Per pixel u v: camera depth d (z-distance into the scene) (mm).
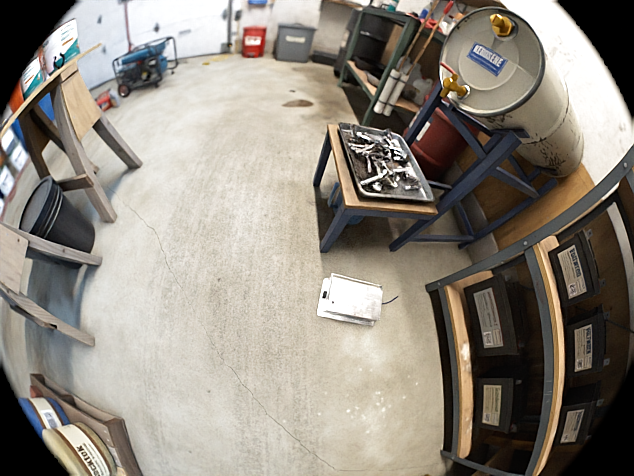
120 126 897
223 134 996
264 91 1313
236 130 1029
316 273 758
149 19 825
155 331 525
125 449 213
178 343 533
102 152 771
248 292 672
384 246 878
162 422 375
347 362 632
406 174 578
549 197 479
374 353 663
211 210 777
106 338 437
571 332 215
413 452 474
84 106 271
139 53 806
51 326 198
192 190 798
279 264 742
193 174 836
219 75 1388
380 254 855
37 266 353
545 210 509
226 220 773
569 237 383
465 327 640
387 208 534
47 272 387
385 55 1616
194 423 416
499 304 530
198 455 351
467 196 993
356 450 473
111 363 403
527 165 575
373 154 566
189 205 764
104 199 545
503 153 321
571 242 253
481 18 171
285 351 611
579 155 243
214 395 487
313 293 721
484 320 588
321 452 456
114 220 631
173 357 506
